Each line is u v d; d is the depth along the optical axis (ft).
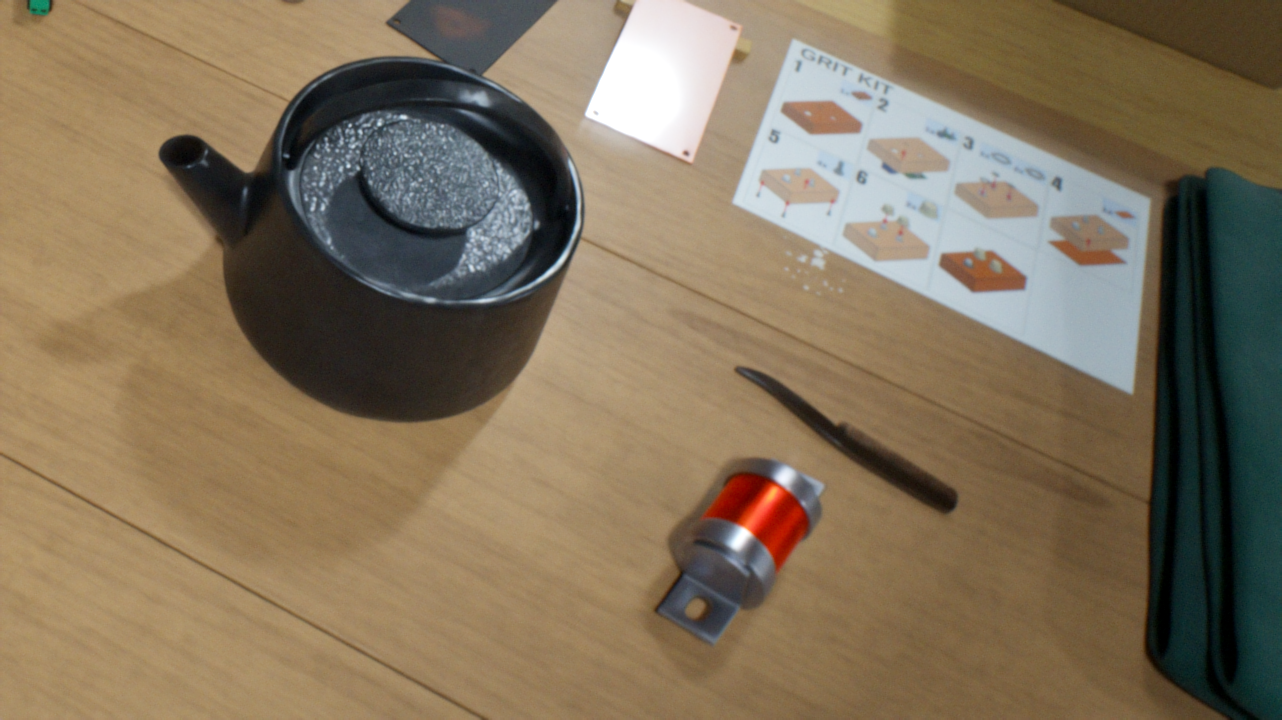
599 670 1.808
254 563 1.838
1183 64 2.858
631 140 2.422
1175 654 1.875
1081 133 2.588
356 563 1.858
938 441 2.107
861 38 2.676
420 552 1.880
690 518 1.967
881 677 1.854
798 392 2.130
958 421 2.135
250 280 1.967
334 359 1.894
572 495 1.966
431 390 1.905
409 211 1.858
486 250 1.920
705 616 1.876
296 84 2.400
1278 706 1.778
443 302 1.772
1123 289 2.351
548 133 1.808
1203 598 1.923
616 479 1.991
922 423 2.124
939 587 1.951
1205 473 2.044
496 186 1.907
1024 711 1.851
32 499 1.854
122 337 2.032
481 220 1.868
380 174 1.893
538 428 2.028
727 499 1.882
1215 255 2.263
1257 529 1.931
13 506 1.844
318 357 1.909
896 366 2.186
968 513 2.033
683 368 2.130
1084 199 2.476
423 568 1.866
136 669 1.730
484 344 1.848
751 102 2.523
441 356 1.846
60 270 2.092
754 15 2.677
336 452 1.959
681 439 2.048
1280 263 2.290
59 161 2.224
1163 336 2.281
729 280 2.252
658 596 1.885
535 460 1.993
